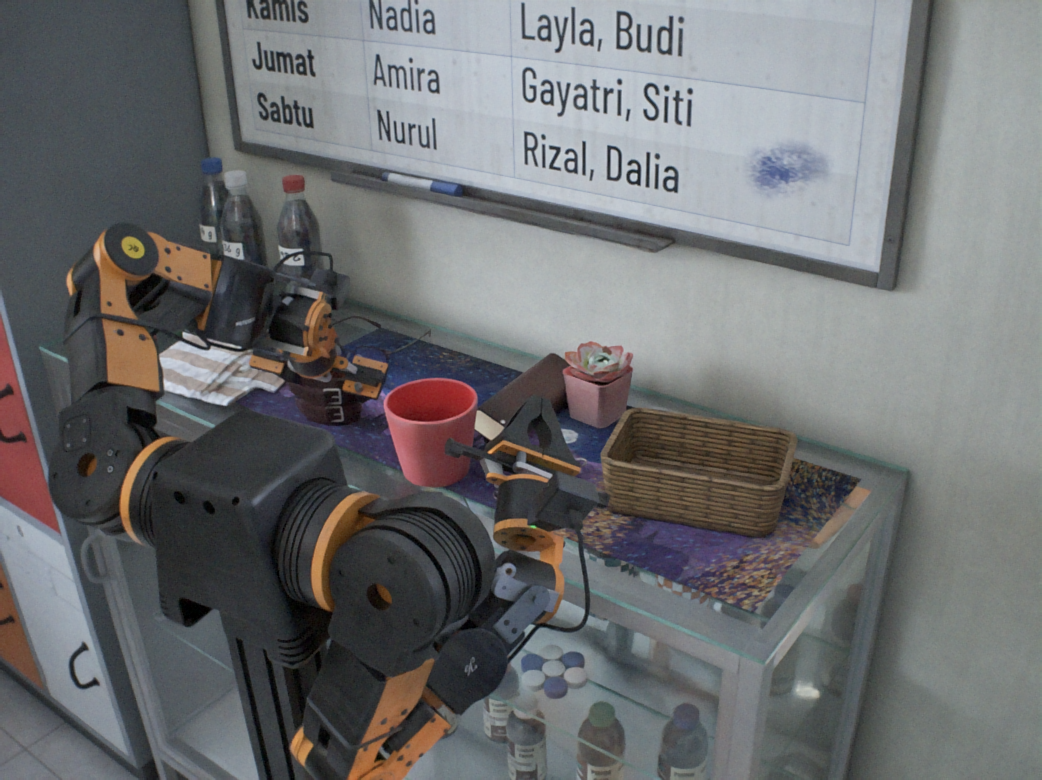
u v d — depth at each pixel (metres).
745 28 1.128
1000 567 1.213
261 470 0.797
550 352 1.505
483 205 1.389
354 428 1.337
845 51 1.073
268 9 1.548
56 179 1.566
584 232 1.309
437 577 0.749
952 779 1.376
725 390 1.351
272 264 1.806
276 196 1.729
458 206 1.417
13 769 2.092
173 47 1.670
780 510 1.141
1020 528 1.179
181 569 0.836
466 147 1.429
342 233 1.669
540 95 1.323
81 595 1.822
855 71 1.075
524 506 0.957
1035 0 0.954
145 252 0.993
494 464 0.984
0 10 1.419
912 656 1.338
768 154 1.172
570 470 1.009
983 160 1.045
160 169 1.716
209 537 0.799
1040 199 1.026
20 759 2.117
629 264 1.363
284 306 1.123
